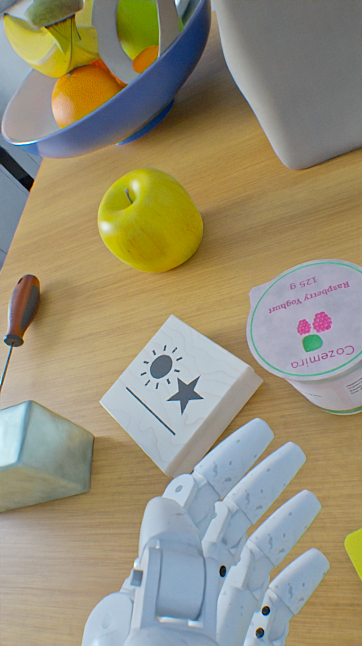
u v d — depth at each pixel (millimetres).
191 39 420
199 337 294
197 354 287
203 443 268
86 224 488
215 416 264
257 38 292
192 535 102
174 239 346
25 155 2146
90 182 532
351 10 284
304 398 265
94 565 277
